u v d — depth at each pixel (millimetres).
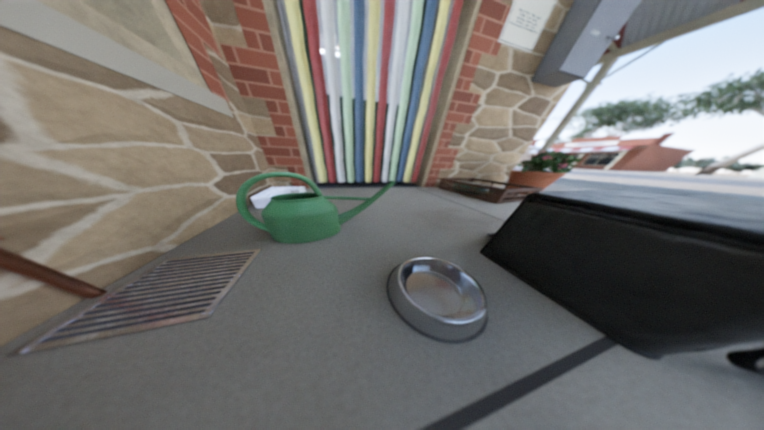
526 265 315
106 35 313
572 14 859
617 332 216
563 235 259
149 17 418
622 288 209
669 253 175
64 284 226
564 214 255
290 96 817
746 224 153
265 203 696
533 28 881
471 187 1067
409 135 1159
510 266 348
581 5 827
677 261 172
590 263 233
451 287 295
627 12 827
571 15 863
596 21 818
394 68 895
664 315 183
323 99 903
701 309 163
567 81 1053
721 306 154
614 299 215
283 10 800
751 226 148
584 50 896
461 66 918
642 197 278
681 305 173
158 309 236
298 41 744
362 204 491
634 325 202
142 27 424
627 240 201
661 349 190
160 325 214
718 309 156
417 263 330
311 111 927
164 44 450
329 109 1185
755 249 140
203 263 339
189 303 248
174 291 267
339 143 1083
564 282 263
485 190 1061
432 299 268
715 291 156
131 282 281
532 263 305
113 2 393
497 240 371
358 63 845
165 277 295
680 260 170
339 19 724
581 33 838
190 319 223
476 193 1096
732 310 150
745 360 182
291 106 844
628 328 206
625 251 204
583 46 881
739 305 147
